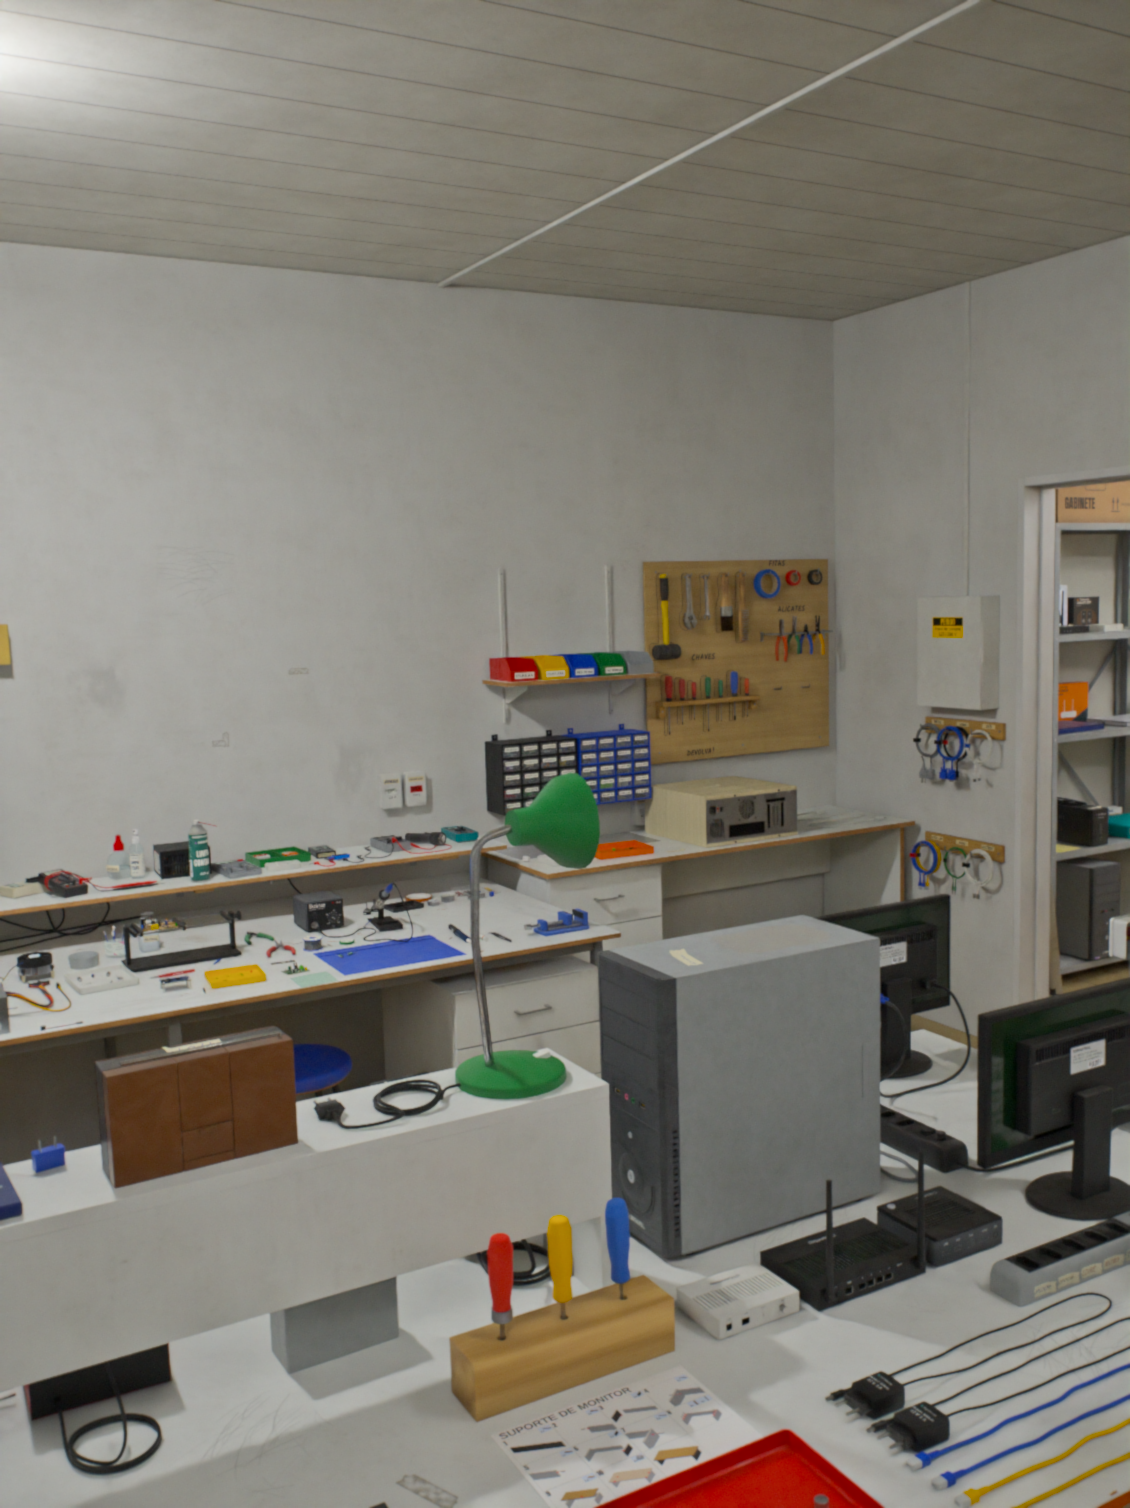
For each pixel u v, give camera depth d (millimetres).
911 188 3583
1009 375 4588
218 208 3579
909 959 2643
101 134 2995
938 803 5050
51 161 3165
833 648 5482
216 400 4174
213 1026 4343
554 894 4387
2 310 3854
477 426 4617
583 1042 3828
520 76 2732
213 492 4194
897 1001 2607
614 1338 1626
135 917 4161
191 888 3934
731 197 3616
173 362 4100
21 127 2937
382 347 4424
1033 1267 1792
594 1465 1458
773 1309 1731
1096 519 5664
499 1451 1487
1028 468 4550
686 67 2711
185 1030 4299
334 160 3218
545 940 3767
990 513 4712
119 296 4007
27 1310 1428
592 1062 3849
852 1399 1530
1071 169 3458
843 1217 2016
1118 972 5969
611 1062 1973
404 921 4039
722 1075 1901
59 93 2750
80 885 3835
